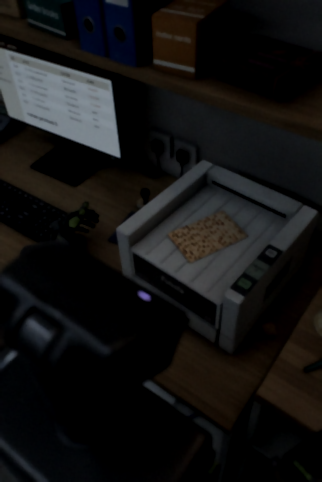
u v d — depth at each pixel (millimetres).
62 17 1008
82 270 429
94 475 488
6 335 389
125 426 525
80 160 1588
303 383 826
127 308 391
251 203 1154
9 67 1422
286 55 873
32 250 443
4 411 541
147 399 547
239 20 1048
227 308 927
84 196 1466
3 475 1555
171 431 520
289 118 784
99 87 1256
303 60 846
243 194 1154
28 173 1560
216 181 1192
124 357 357
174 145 1415
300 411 789
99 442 513
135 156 1600
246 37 1038
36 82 1395
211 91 859
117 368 357
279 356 866
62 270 422
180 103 1317
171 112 1361
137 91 1396
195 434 517
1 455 510
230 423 935
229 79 873
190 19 829
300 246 1083
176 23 835
